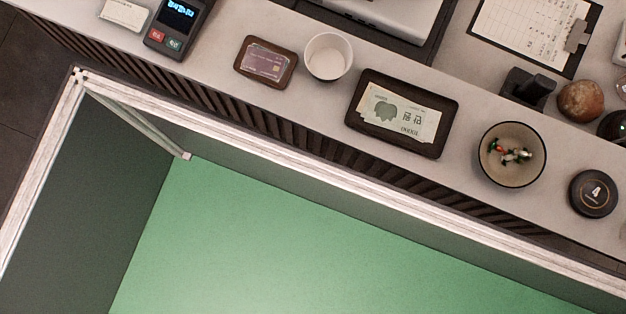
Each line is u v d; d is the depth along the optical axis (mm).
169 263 1574
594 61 1584
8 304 966
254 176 1541
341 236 1584
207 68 1414
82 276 1259
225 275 1571
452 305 1562
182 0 1385
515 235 849
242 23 1429
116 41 1422
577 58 1582
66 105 876
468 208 2213
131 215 1433
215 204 1594
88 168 1073
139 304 1561
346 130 1396
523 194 1378
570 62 1580
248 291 1565
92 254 1268
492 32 1590
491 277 1572
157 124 1225
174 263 1574
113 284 1506
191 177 1603
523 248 851
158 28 1393
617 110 1552
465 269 1574
